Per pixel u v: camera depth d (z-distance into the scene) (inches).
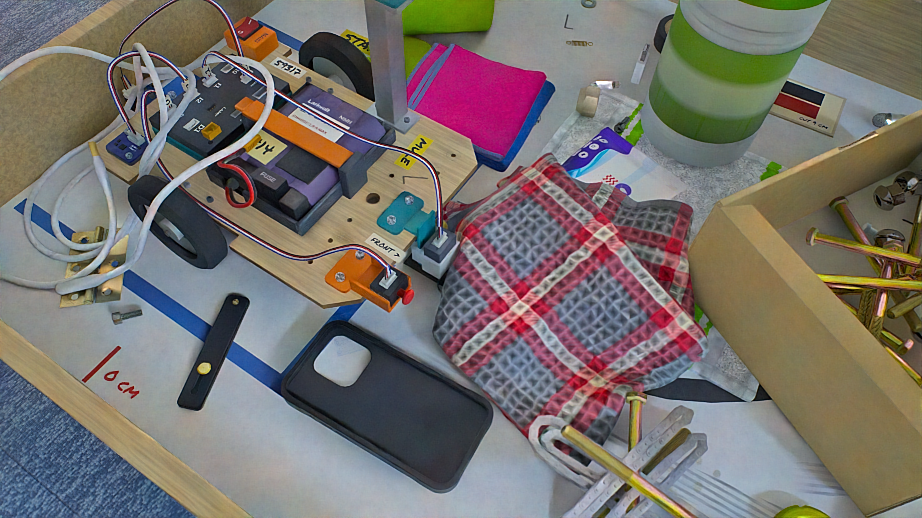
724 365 21.06
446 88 26.97
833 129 26.82
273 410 20.17
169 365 20.88
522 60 28.74
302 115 22.32
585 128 26.44
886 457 17.14
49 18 60.74
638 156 25.08
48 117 23.90
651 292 20.18
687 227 21.67
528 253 21.55
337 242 20.83
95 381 20.55
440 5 27.24
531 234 21.78
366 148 22.12
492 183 25.06
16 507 38.02
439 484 18.58
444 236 21.12
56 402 16.31
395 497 18.87
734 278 19.86
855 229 23.18
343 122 22.19
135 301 22.07
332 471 19.23
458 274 21.28
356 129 22.05
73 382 16.57
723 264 20.07
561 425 19.05
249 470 19.19
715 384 20.86
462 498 18.89
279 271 20.22
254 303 22.12
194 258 22.04
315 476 19.14
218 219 21.15
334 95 24.28
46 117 23.83
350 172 20.85
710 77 22.10
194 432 19.76
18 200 24.20
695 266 21.37
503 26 29.92
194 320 21.73
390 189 22.00
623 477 17.40
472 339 20.42
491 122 25.96
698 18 21.16
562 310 20.78
